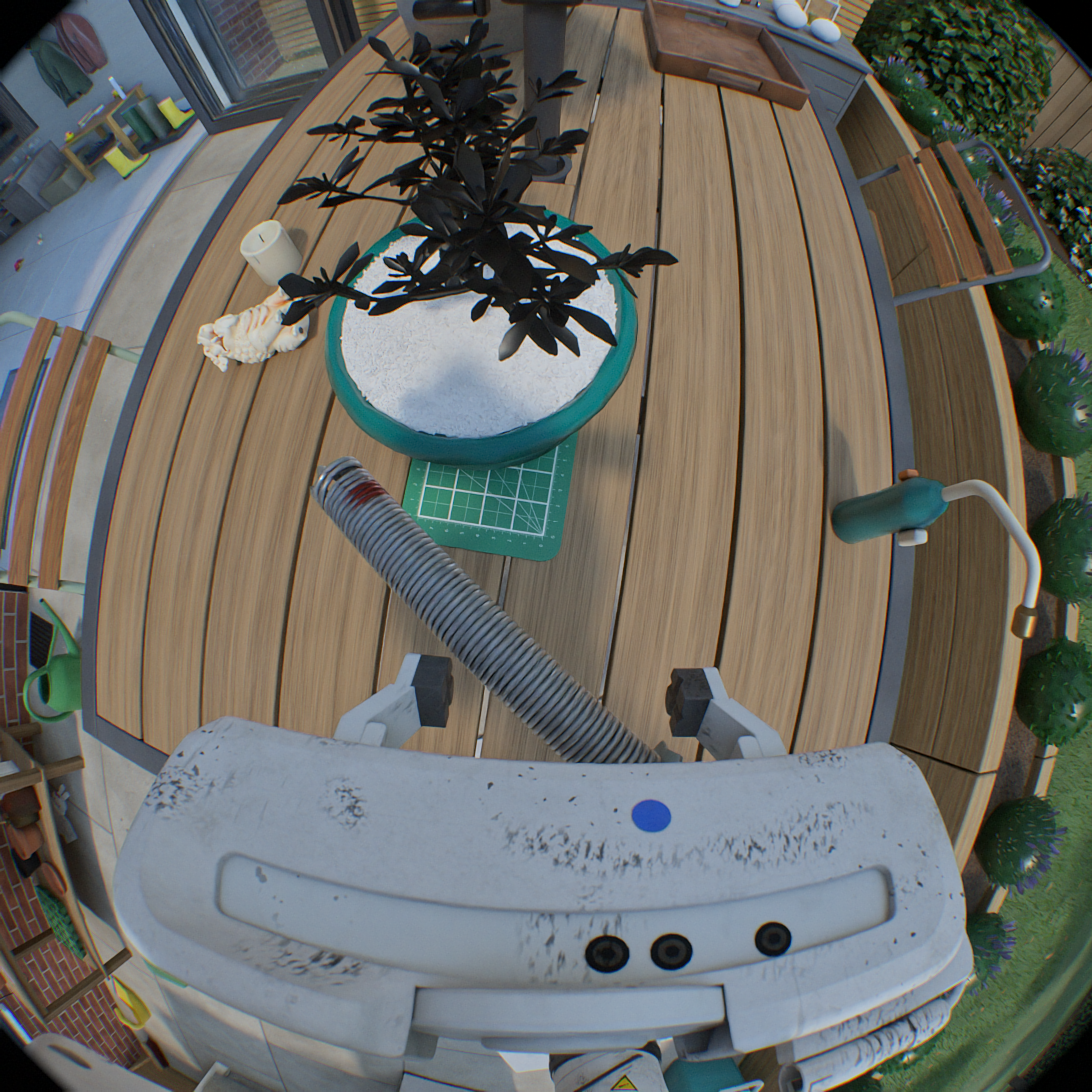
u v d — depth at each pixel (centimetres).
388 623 37.6
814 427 40.1
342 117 44.3
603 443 39.4
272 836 7.6
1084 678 54.3
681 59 42.5
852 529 36.1
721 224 42.5
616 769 10.3
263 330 34.6
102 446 113.6
